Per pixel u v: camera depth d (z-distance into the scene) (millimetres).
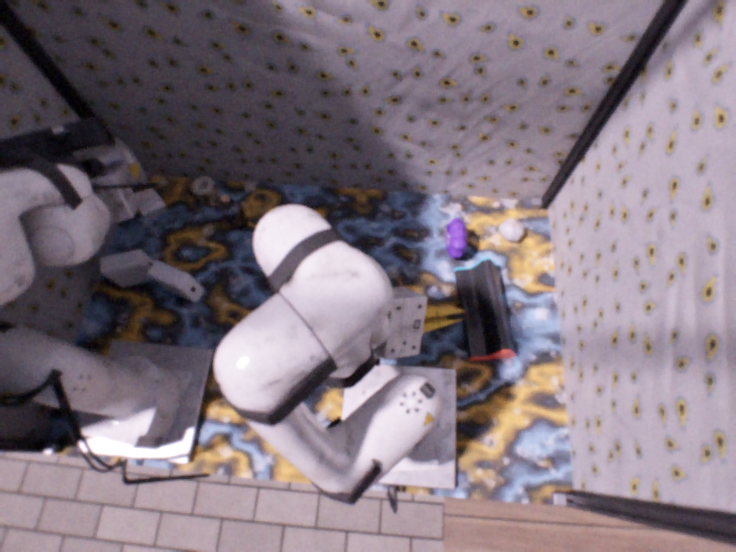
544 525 1314
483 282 812
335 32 602
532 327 823
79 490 1360
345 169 893
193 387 767
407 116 740
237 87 711
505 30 576
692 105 482
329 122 770
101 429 667
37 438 734
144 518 1327
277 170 916
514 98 683
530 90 665
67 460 1397
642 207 572
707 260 443
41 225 445
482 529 1312
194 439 741
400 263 880
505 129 748
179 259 887
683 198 489
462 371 790
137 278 841
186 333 822
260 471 722
